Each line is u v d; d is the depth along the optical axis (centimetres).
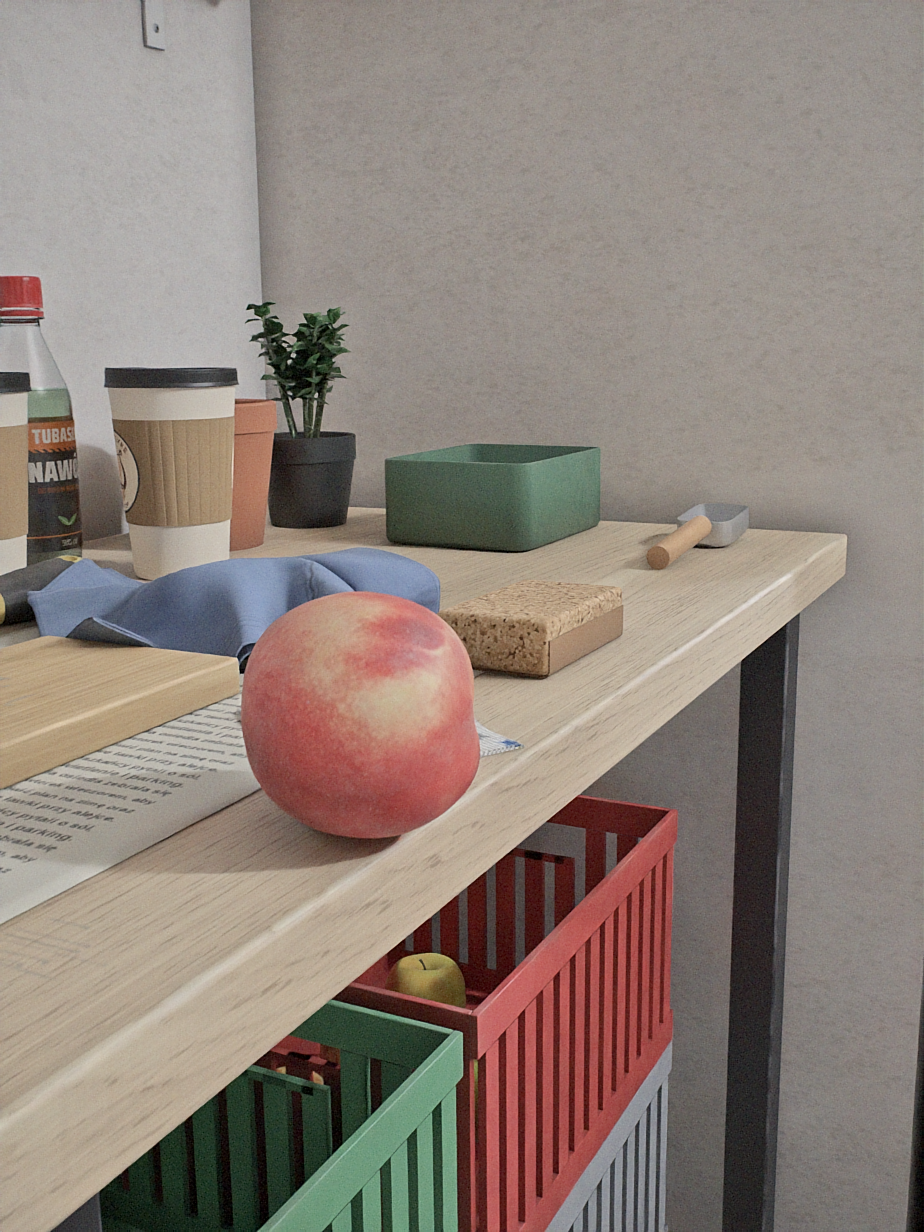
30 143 106.4
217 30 126.1
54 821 46.9
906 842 116.7
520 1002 87.2
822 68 107.8
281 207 132.9
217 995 35.9
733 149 112.2
